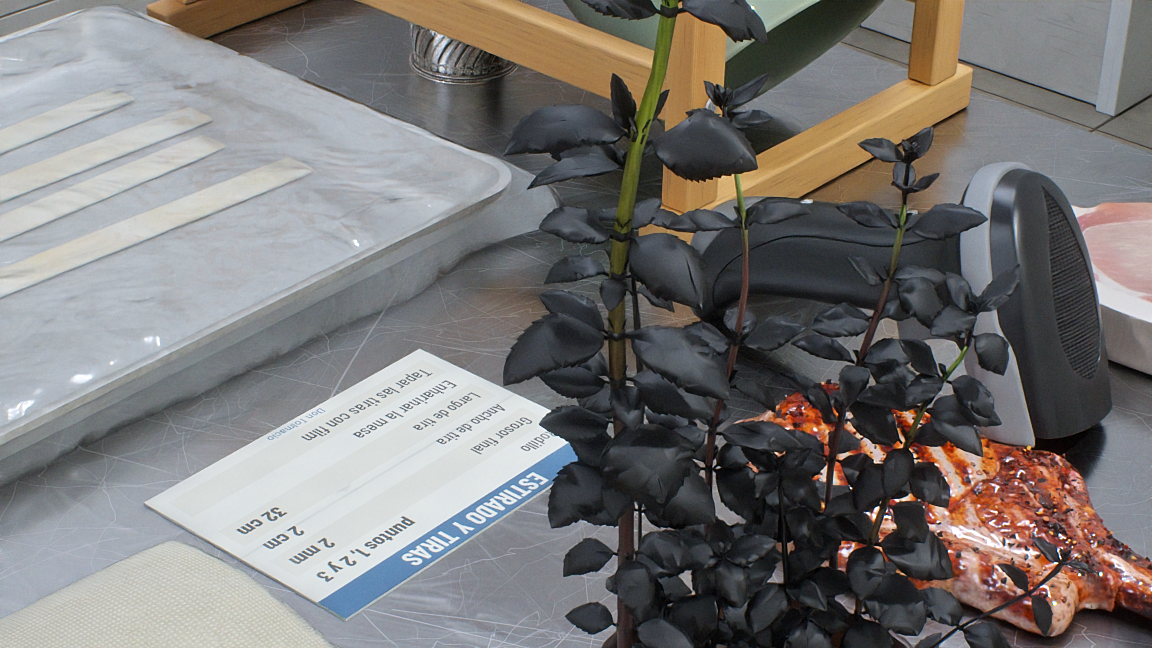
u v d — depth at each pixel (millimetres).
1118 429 890
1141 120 3180
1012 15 3255
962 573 784
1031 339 840
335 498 837
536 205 1046
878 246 887
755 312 964
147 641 745
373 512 830
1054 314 846
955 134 1119
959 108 1140
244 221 1018
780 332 578
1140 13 3130
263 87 1111
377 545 813
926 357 577
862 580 600
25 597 785
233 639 752
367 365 921
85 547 810
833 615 613
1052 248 852
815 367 926
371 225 1017
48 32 1154
